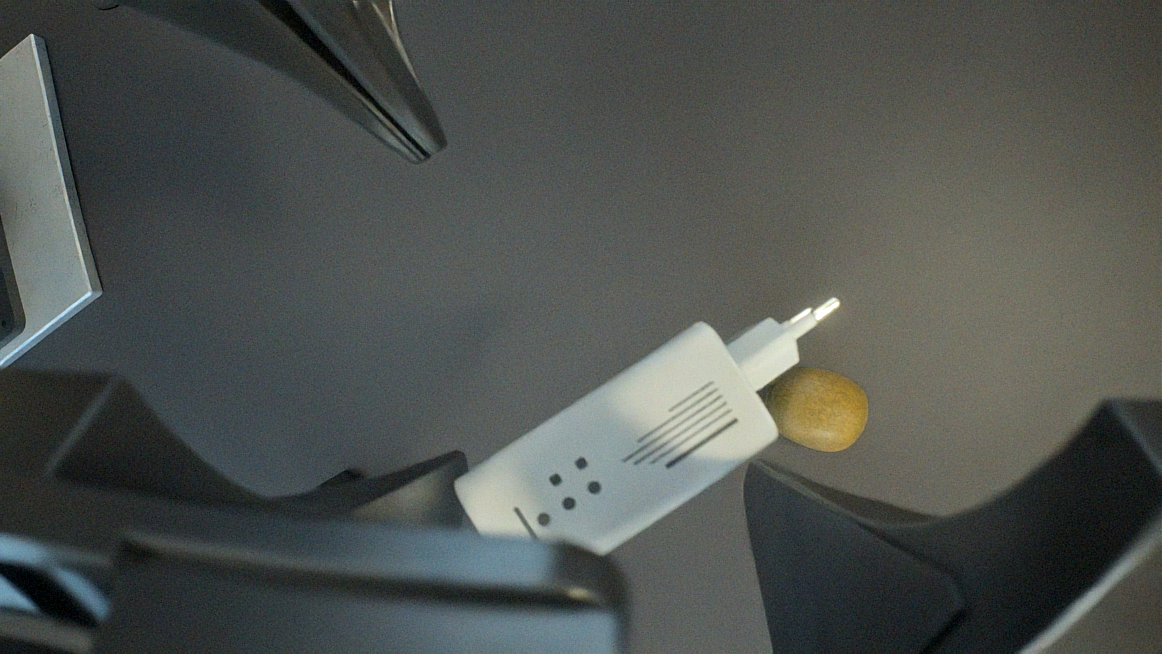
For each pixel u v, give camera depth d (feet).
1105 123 0.991
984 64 1.012
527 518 0.440
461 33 1.102
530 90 1.095
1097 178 0.999
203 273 1.173
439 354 1.132
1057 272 1.018
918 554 0.226
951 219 1.035
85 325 1.212
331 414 1.158
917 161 1.036
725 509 1.098
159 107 1.170
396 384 1.143
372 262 1.137
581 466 0.443
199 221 1.169
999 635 0.168
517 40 1.093
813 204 1.059
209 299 1.174
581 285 1.103
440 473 0.427
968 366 1.044
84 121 1.193
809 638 0.333
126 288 1.195
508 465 0.445
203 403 1.186
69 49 1.192
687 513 1.104
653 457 0.443
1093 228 1.005
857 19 1.033
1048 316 1.024
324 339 1.153
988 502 0.182
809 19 1.042
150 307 1.190
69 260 1.161
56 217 1.162
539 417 1.121
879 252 1.051
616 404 0.447
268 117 1.145
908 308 1.051
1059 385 1.027
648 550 1.114
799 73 1.049
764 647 1.102
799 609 0.353
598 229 1.096
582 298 1.104
